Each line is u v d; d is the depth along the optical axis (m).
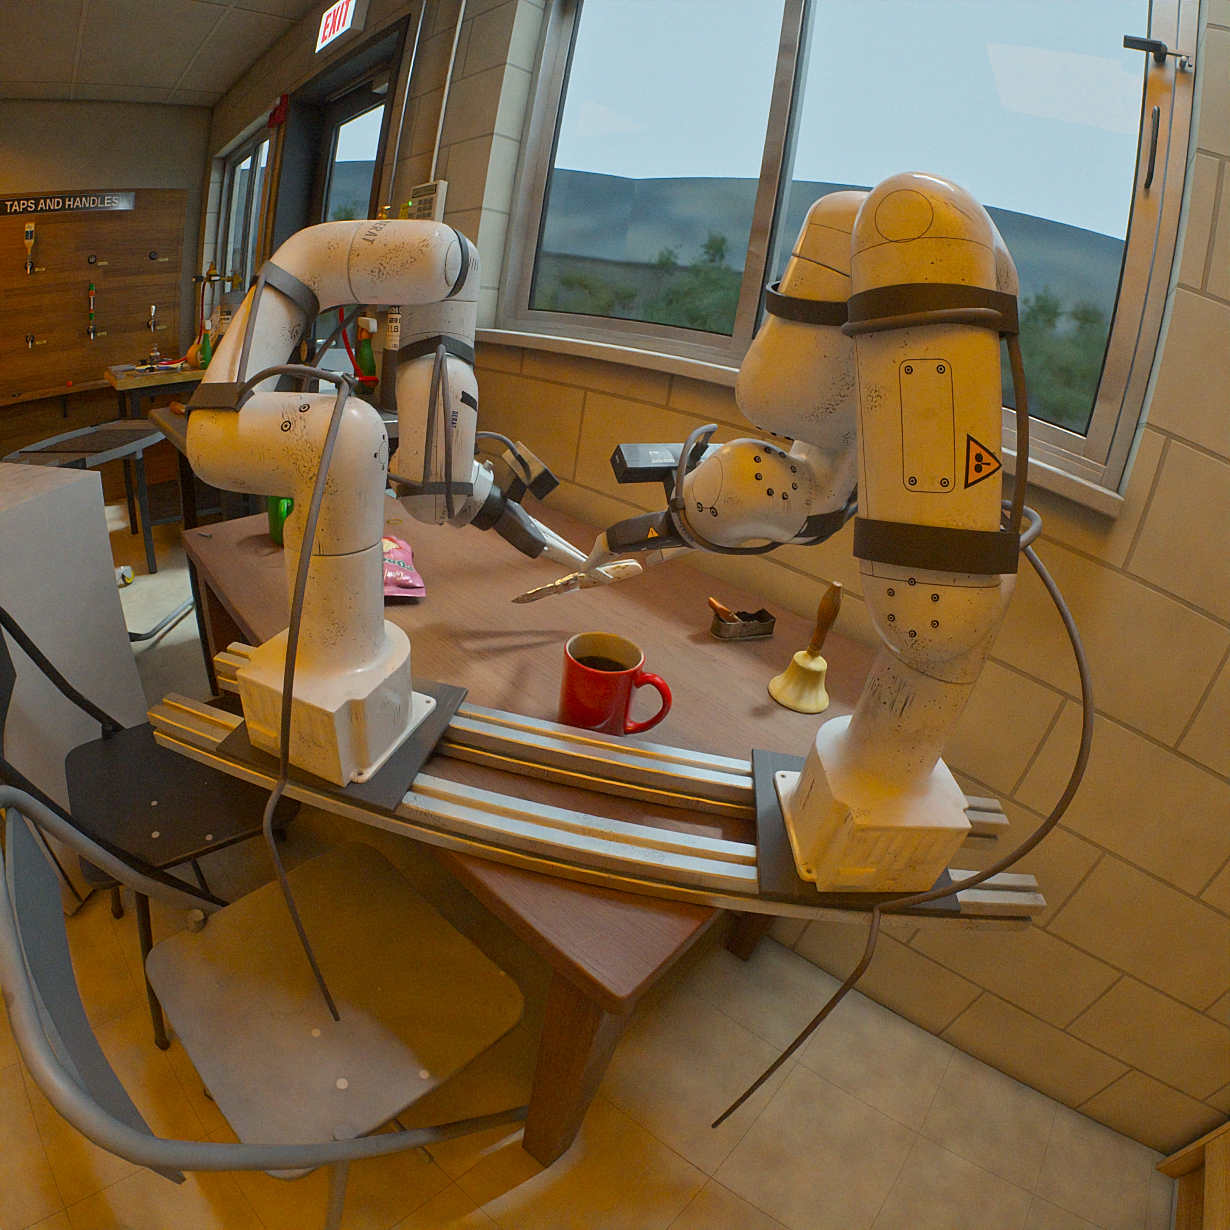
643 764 0.536
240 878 1.133
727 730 0.669
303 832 1.300
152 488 2.593
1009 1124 0.771
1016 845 0.819
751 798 0.529
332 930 0.652
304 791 0.466
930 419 0.249
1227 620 0.533
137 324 2.711
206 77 1.959
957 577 0.264
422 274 0.434
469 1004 0.603
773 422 0.422
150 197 2.370
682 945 0.413
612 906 0.438
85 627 0.923
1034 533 0.274
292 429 0.367
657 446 0.567
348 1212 0.592
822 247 0.345
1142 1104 0.657
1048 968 0.798
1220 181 0.371
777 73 0.779
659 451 0.565
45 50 1.195
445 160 1.253
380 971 0.617
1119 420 0.637
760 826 0.473
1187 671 0.587
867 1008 1.063
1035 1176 0.656
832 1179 0.721
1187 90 0.376
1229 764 0.552
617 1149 0.776
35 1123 0.504
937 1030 0.982
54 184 1.944
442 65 1.160
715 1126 0.538
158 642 1.853
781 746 0.654
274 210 1.959
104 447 1.533
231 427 0.366
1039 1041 0.819
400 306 1.238
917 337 0.242
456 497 0.590
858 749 0.428
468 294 0.533
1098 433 0.670
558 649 0.775
